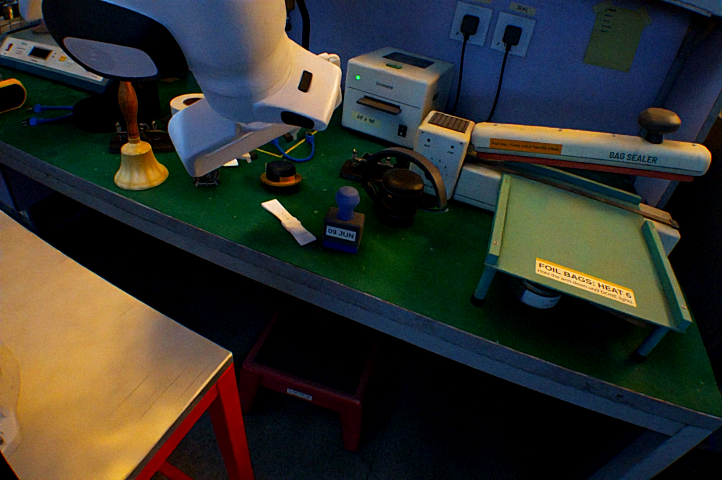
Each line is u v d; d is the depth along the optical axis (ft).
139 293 4.454
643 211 1.983
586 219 1.813
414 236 1.911
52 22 0.744
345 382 3.207
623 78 2.730
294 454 3.332
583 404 1.468
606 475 1.755
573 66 2.814
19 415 0.889
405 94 2.470
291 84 1.122
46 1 0.725
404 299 1.560
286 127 1.485
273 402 3.699
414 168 2.153
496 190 2.091
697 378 1.424
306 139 2.565
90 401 0.985
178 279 4.742
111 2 0.732
